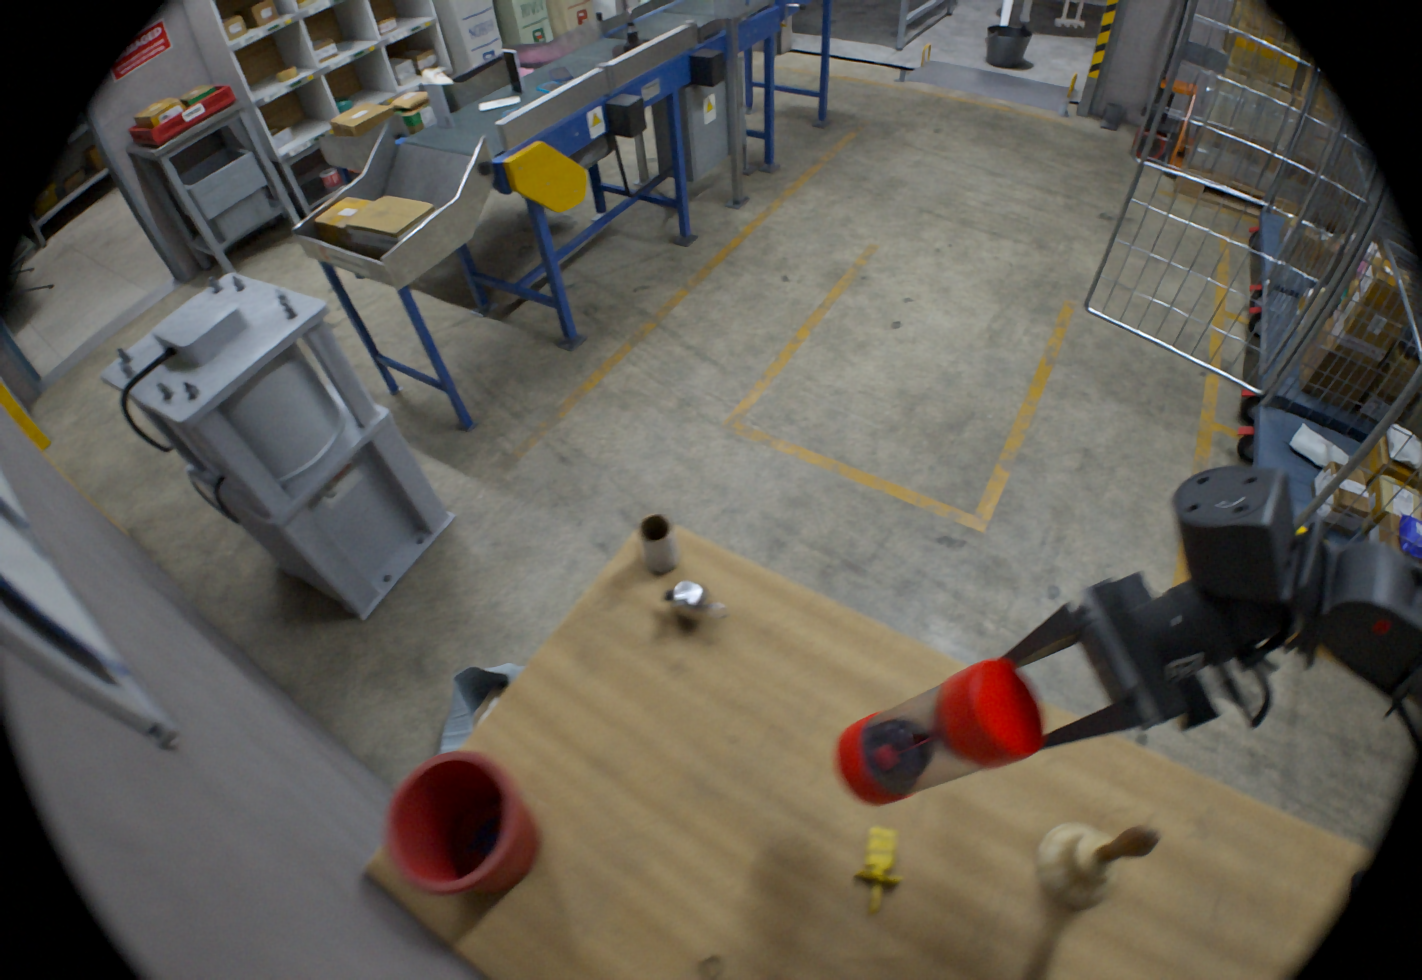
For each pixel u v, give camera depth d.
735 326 2.635
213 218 2.951
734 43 2.638
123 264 3.489
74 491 1.771
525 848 0.606
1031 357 2.429
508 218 3.307
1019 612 1.789
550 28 4.225
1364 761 1.432
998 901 0.601
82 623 0.504
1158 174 3.330
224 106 2.731
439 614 1.891
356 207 1.986
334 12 3.261
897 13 5.300
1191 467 2.064
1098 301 2.628
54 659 0.415
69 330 3.099
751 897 0.620
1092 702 1.618
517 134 1.957
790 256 2.925
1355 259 1.501
